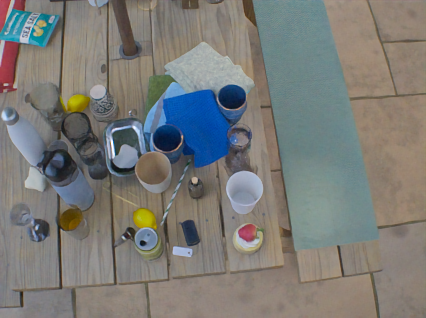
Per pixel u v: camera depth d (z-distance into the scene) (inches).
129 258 54.45
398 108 93.32
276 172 89.13
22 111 61.26
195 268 53.96
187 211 56.26
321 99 74.37
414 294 80.67
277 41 78.19
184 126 56.64
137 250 51.22
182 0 64.64
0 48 76.49
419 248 83.49
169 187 57.31
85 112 60.97
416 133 91.37
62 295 81.85
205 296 81.59
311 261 65.83
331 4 102.39
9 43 77.22
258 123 59.95
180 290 82.02
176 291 81.97
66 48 64.49
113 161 57.64
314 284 81.86
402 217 85.62
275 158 90.01
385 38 99.14
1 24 78.26
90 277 53.75
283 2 81.03
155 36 64.74
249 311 80.57
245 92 56.75
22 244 55.13
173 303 81.26
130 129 59.81
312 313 80.13
